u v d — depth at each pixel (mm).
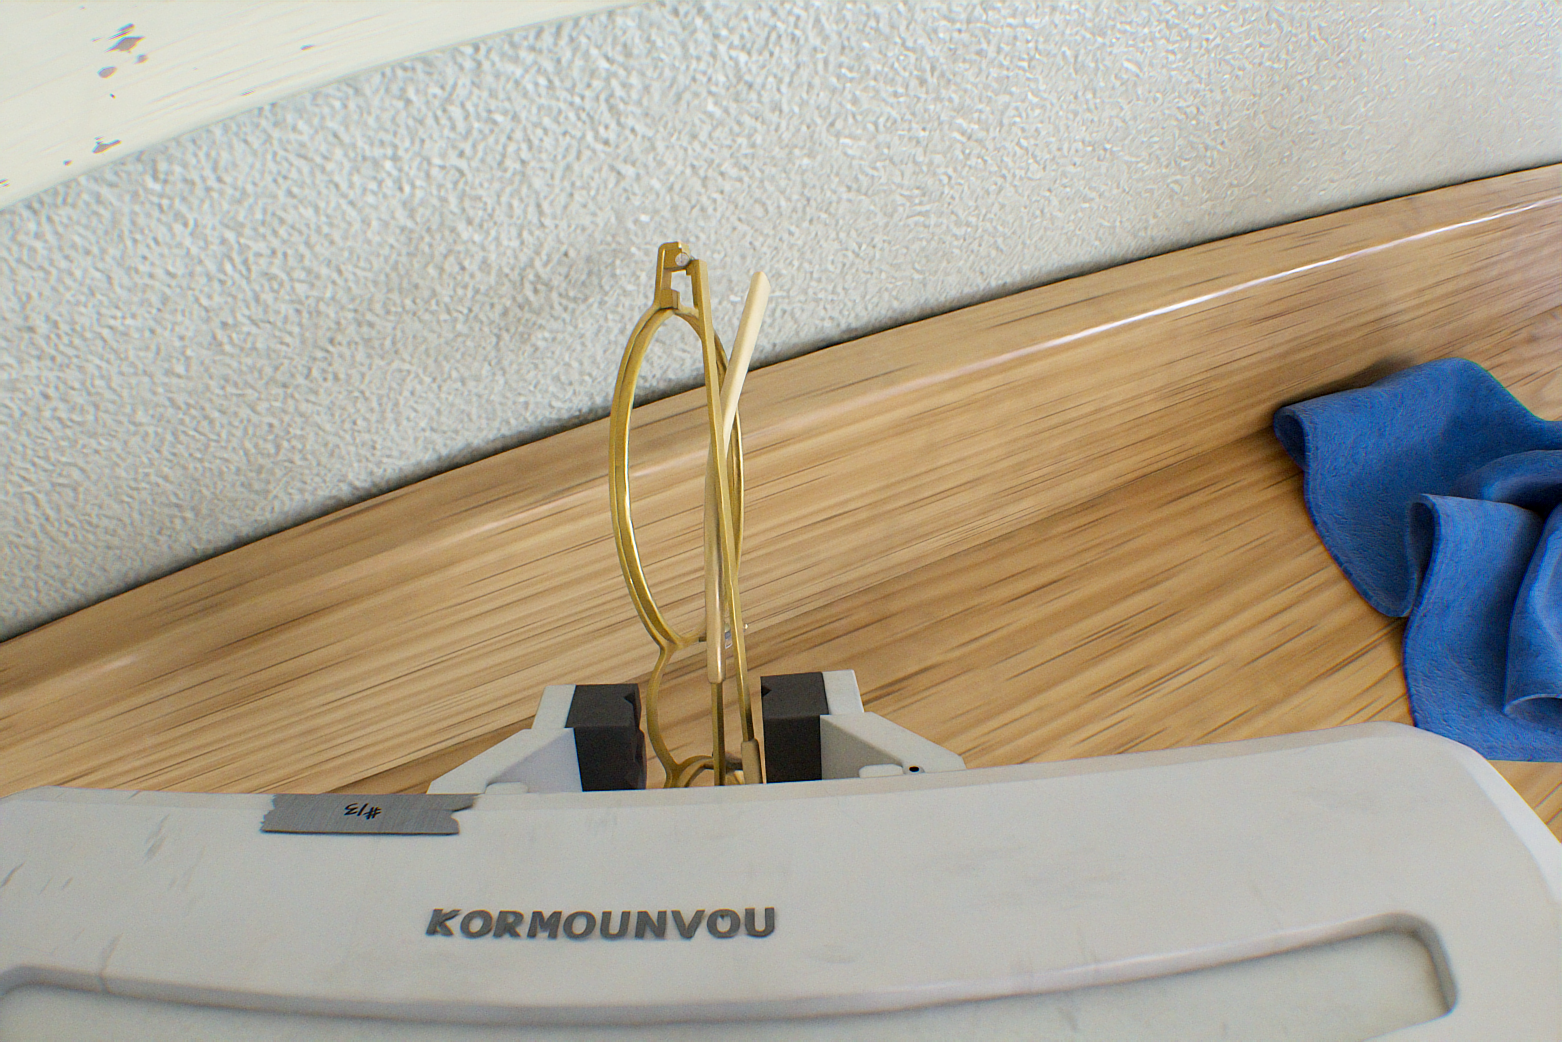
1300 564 283
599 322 201
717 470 157
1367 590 273
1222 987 88
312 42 117
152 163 134
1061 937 94
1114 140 223
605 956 95
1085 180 229
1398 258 274
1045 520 290
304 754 219
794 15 168
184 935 94
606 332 203
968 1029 87
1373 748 118
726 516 158
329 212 157
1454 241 283
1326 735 123
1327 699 256
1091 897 99
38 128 104
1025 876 103
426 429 200
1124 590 276
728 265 204
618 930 98
